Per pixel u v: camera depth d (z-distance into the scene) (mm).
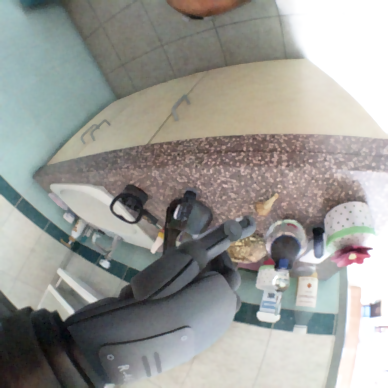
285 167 178
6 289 527
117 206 440
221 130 297
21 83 551
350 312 1727
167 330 56
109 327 51
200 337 62
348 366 1135
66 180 487
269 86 364
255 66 536
